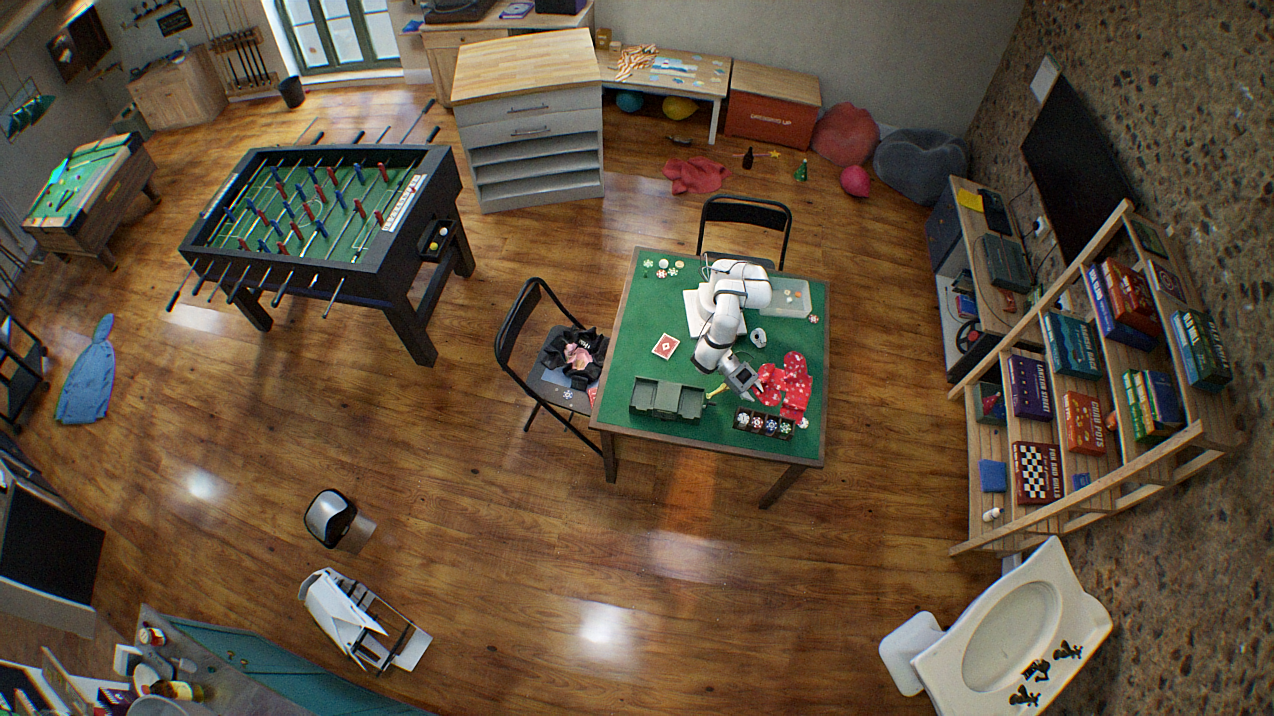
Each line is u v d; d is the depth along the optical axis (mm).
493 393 2689
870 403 2714
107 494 2214
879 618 2189
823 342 2011
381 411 2618
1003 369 2189
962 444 2607
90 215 2540
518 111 2539
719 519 2423
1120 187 1570
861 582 2276
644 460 2550
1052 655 1333
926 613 2154
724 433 1831
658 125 3715
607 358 1956
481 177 3016
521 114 2607
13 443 2066
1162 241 1300
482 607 2193
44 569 1465
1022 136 2622
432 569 2260
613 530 2388
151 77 3309
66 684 795
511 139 2741
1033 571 1493
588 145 2940
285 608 2088
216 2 3042
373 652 1837
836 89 3526
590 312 2927
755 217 2393
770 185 3445
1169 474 1204
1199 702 719
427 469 2487
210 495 2318
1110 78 1646
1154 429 1185
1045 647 1359
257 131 3866
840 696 2017
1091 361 1738
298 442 2510
